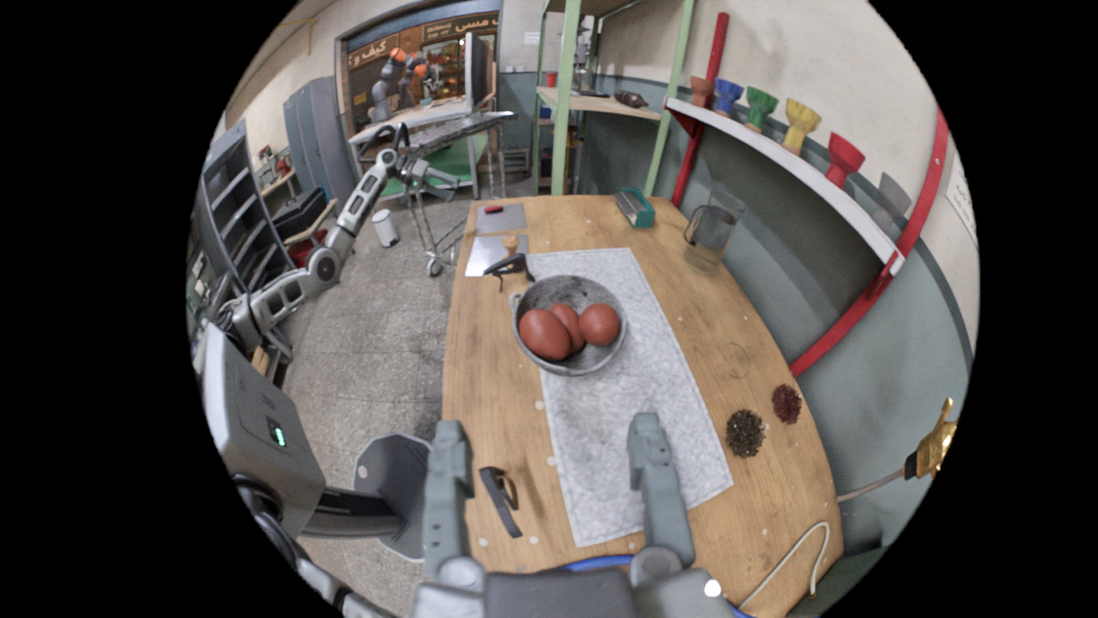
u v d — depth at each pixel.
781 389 0.359
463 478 0.086
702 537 0.207
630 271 0.557
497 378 0.363
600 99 0.882
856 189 0.227
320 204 1.045
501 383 0.359
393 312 1.289
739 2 0.258
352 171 2.041
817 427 0.319
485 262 0.533
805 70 0.226
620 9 0.836
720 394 0.375
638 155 1.069
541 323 0.304
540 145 2.707
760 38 0.285
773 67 0.303
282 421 0.137
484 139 3.067
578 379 0.375
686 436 0.320
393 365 1.066
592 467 0.285
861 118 0.155
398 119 1.589
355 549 0.297
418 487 0.540
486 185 2.491
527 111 2.355
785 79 0.290
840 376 0.286
